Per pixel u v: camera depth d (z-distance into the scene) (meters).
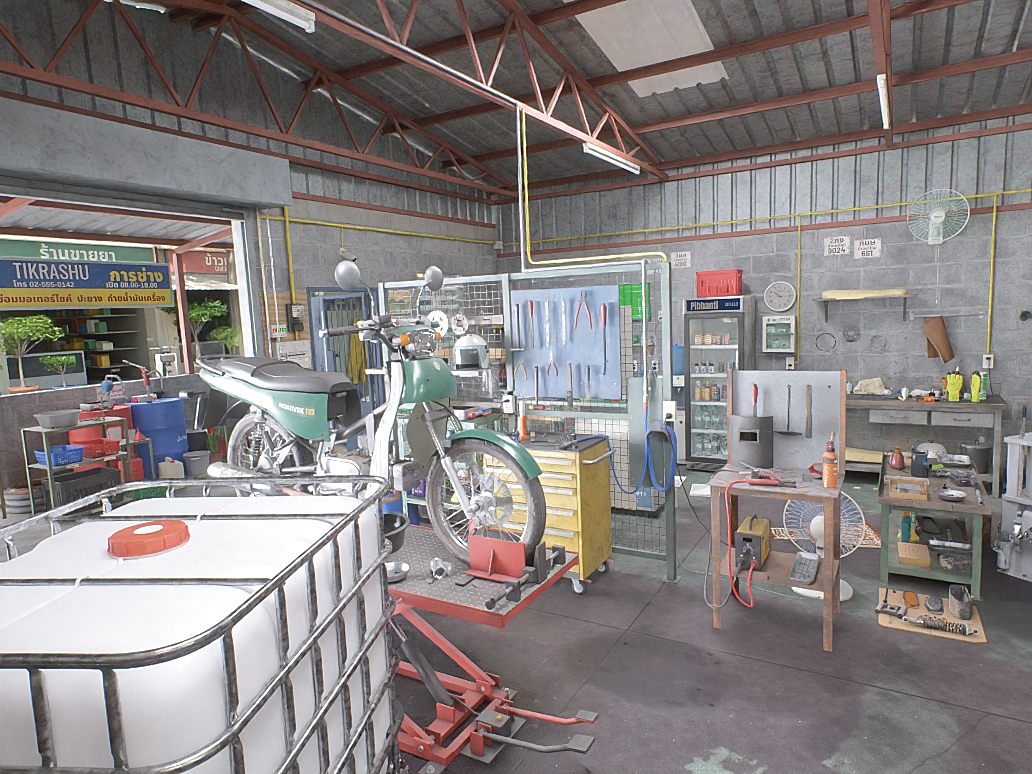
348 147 6.190
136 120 4.483
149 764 1.251
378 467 2.639
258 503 2.223
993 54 4.869
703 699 2.948
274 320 5.394
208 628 1.389
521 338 4.473
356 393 3.033
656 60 5.137
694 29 4.695
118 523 2.078
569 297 4.256
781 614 3.698
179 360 18.269
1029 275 5.732
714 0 4.374
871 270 6.307
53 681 1.273
